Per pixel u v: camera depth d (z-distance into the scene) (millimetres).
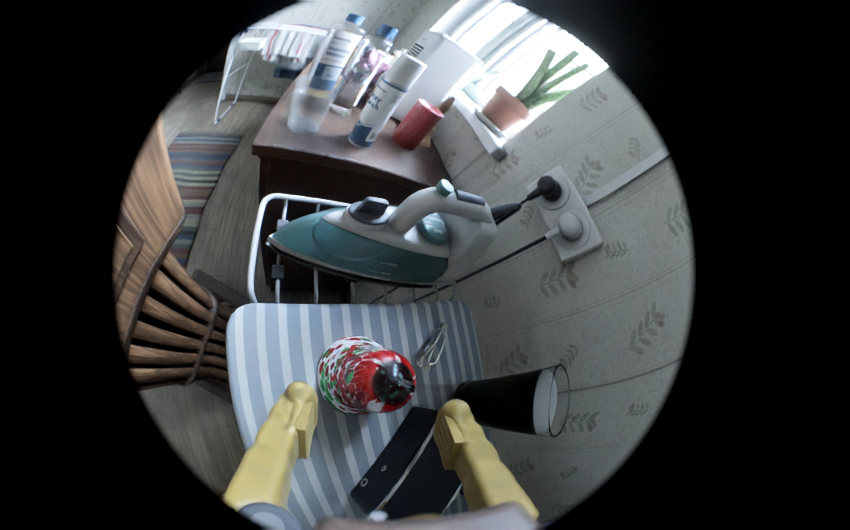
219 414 525
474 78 426
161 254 113
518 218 353
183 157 702
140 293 85
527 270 337
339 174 364
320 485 126
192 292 240
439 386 256
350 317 229
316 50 782
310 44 687
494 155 364
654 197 125
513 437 300
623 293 185
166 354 156
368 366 144
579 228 216
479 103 541
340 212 201
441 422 102
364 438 179
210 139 857
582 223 223
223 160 905
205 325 322
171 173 90
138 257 76
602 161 197
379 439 186
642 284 157
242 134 1034
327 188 392
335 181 379
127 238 53
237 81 878
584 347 232
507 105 324
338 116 357
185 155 713
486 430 267
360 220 196
